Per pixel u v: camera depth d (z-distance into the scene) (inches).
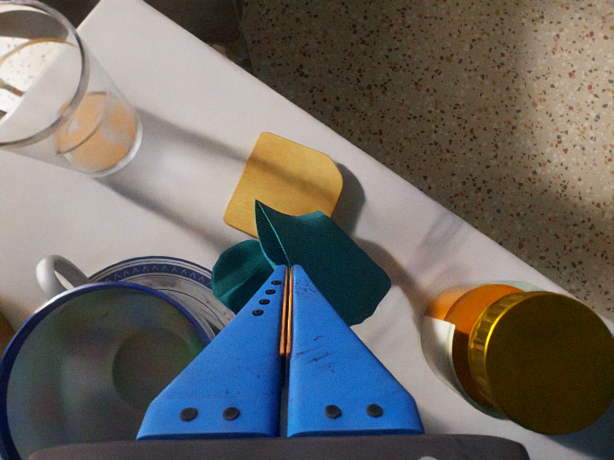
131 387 10.64
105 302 9.79
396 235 11.71
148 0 26.98
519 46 44.83
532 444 11.07
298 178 11.55
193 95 12.15
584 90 44.30
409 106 43.89
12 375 8.49
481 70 44.45
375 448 4.02
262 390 5.04
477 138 43.54
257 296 6.98
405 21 45.05
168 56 12.29
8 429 8.28
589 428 11.13
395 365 11.28
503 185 42.96
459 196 42.77
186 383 5.14
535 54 44.74
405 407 4.80
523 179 43.05
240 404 4.83
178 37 12.36
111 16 12.42
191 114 12.08
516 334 7.49
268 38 44.66
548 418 7.32
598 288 41.77
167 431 4.51
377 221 11.75
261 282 10.96
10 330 11.10
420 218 11.77
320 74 44.22
